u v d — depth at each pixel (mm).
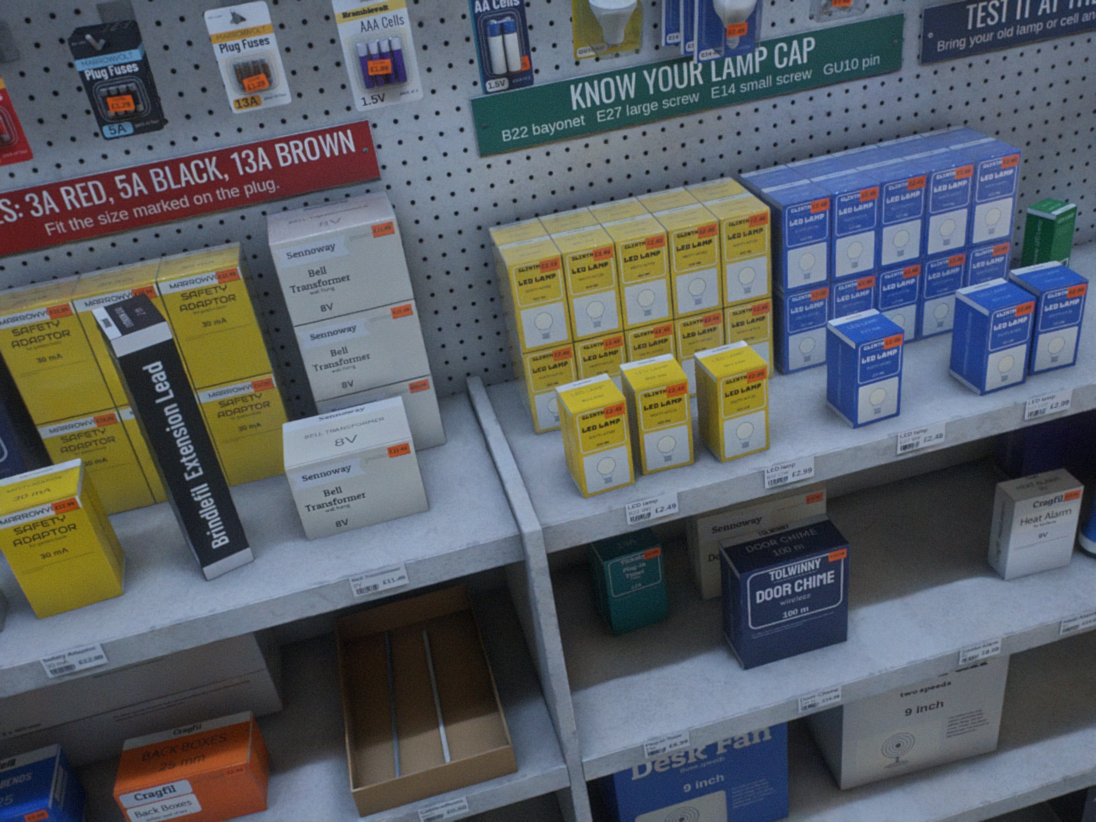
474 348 1374
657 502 1147
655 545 1402
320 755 1349
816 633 1374
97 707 1346
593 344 1239
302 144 1187
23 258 1178
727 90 1279
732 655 1401
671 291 1232
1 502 1052
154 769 1248
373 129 1202
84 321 1136
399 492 1158
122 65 977
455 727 1353
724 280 1237
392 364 1223
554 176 1283
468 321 1352
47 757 1274
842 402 1213
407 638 1509
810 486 1450
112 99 980
